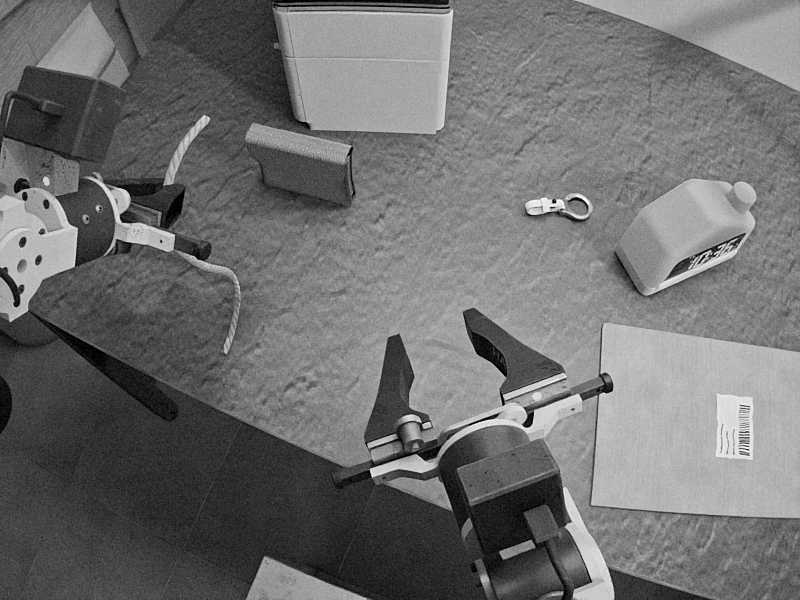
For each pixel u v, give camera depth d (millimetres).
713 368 676
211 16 940
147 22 1872
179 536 1270
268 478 1329
